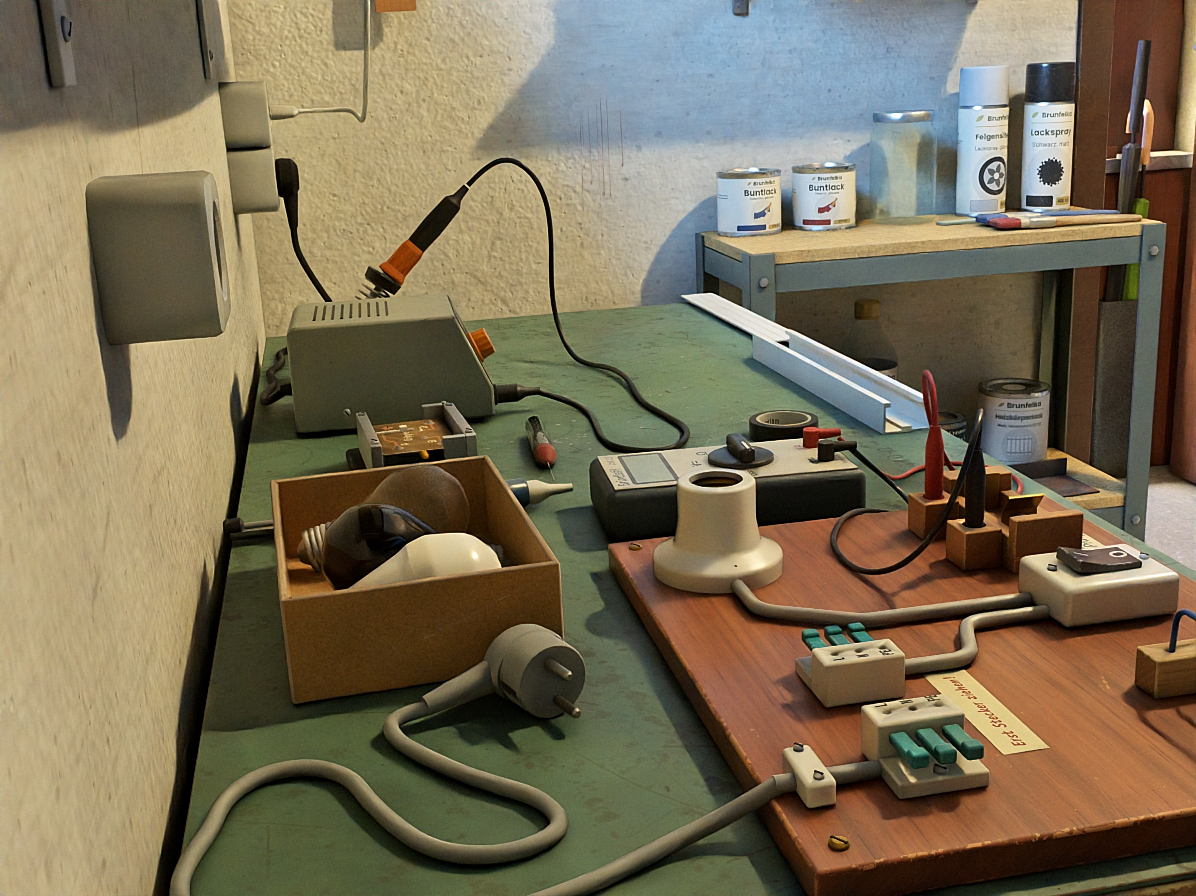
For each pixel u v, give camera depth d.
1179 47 3.315
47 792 0.370
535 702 0.609
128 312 0.535
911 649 0.632
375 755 0.591
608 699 0.632
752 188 1.717
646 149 1.781
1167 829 0.490
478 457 0.839
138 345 0.624
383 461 0.949
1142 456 1.769
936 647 0.633
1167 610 0.651
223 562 0.913
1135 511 1.789
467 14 1.691
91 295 0.515
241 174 1.360
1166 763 0.523
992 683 0.595
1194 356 3.274
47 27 0.467
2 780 0.328
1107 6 1.848
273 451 1.076
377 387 1.105
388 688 0.650
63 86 0.474
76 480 0.452
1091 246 1.679
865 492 0.851
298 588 0.776
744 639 0.651
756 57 1.779
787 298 1.875
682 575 0.712
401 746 0.587
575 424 1.112
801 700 0.588
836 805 0.505
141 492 0.589
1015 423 1.866
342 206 1.722
